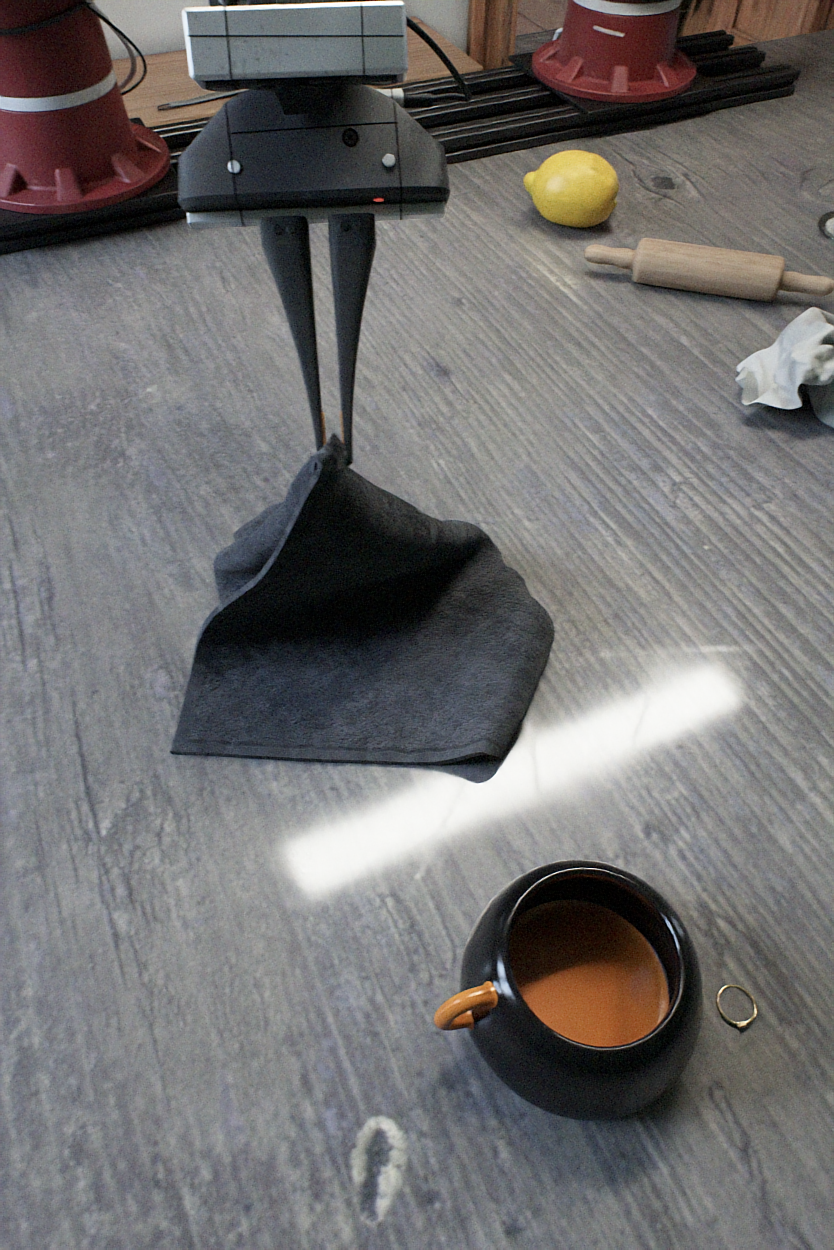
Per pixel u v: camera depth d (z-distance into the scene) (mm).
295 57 354
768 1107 410
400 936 458
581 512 661
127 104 1741
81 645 575
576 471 690
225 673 554
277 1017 432
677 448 710
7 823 495
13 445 700
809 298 855
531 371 773
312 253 895
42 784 511
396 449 704
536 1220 381
